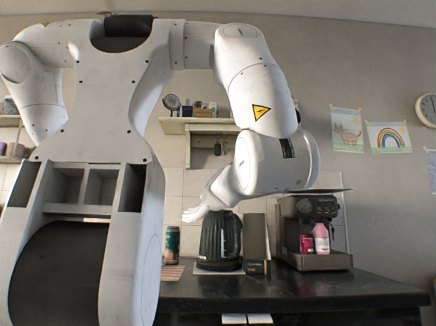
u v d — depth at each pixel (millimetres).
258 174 260
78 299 234
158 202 353
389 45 1508
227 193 468
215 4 1488
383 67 1462
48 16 1524
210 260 850
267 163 262
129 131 337
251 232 1007
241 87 309
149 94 417
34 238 269
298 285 677
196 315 575
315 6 1468
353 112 1374
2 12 1506
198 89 1392
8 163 1257
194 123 1149
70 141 328
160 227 372
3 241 253
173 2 1476
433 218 1225
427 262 1167
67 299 234
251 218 1021
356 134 1339
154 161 326
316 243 874
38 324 236
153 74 405
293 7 1486
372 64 1465
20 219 266
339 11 1493
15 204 288
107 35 459
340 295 578
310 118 1359
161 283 687
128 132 336
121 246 258
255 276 790
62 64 453
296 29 1519
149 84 403
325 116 1364
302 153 268
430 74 1459
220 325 570
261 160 259
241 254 1164
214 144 1293
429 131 1355
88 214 297
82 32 409
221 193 515
